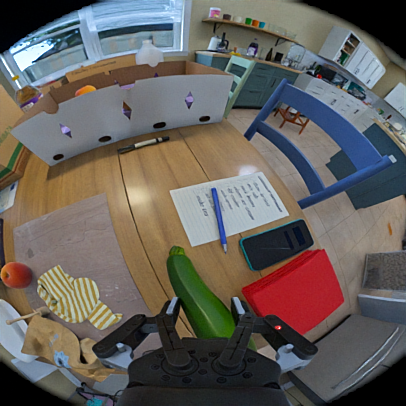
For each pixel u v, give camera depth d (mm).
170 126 330
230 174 294
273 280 193
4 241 184
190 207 260
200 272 220
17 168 234
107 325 153
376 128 604
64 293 168
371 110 1401
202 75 194
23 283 133
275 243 237
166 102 249
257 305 165
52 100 239
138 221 244
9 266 124
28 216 221
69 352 94
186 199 265
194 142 323
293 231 248
